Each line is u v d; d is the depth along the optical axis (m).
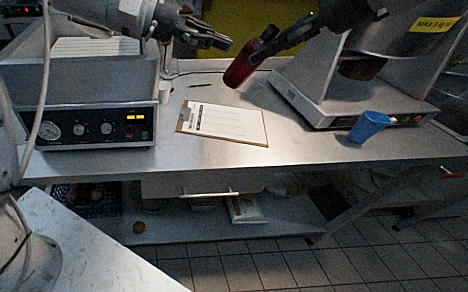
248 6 1.241
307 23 0.330
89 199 1.343
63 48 0.724
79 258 0.483
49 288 0.435
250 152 0.686
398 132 0.752
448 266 1.244
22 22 1.906
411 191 1.260
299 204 1.315
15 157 0.207
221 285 1.182
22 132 0.751
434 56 0.715
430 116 0.734
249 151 0.689
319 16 0.319
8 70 0.472
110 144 0.660
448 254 1.291
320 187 1.643
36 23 0.686
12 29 1.949
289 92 0.859
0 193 0.200
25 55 0.572
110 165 0.650
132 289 0.440
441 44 0.697
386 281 1.191
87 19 0.410
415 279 1.197
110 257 0.484
